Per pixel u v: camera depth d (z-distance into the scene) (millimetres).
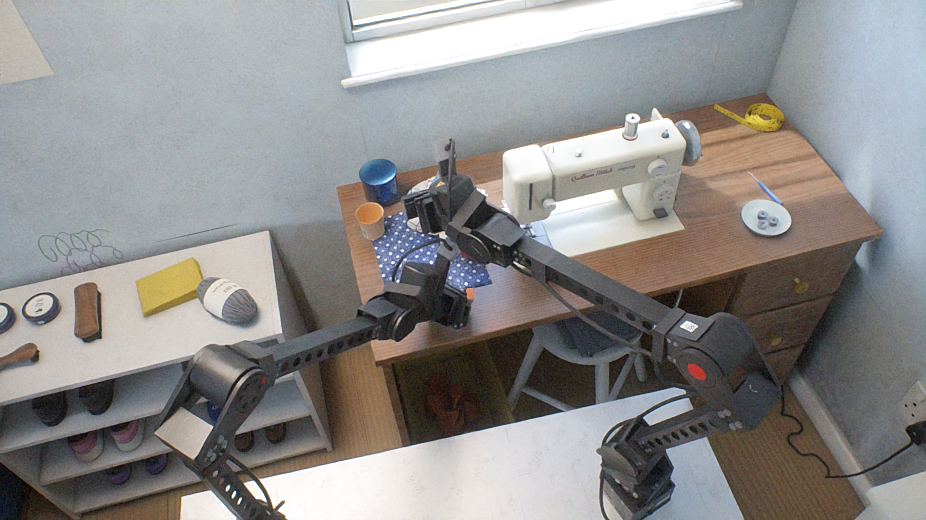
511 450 1437
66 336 1671
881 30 1536
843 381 1953
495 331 1468
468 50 1643
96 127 1525
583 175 1466
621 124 1841
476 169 1760
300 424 2137
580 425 1465
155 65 1457
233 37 1457
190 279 1726
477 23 1708
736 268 1540
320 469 1429
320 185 1809
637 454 1204
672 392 1502
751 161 1739
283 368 1048
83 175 1604
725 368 904
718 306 1737
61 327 1687
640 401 1493
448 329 1473
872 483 1929
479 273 1556
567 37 1658
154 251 1825
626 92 1851
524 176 1433
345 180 1819
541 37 1662
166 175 1663
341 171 1794
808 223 1610
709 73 1879
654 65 1809
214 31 1437
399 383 2080
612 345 1775
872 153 1647
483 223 1176
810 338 2058
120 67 1441
